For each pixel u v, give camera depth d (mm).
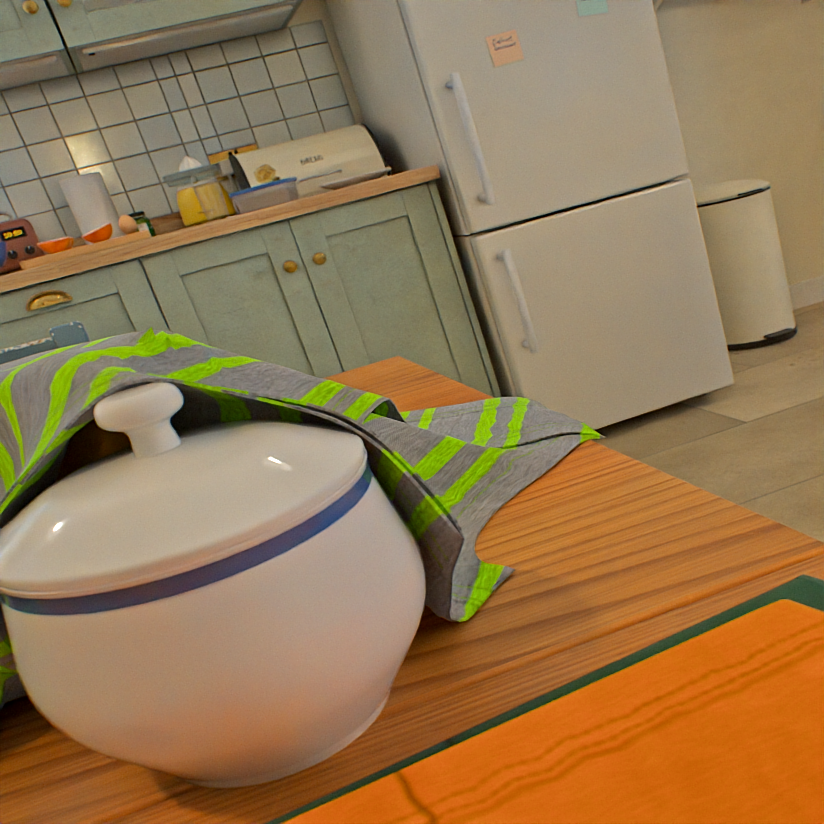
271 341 2170
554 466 338
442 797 167
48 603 168
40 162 2467
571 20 2079
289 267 2098
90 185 2365
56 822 199
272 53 2552
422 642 236
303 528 173
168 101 2512
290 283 2140
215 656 166
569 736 175
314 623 172
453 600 247
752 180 2773
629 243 2255
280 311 2158
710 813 146
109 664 167
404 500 218
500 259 2178
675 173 2241
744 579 227
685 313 2346
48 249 2051
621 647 210
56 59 2176
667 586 232
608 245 2242
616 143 2181
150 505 172
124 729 170
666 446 2221
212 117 2552
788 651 183
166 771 186
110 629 166
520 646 222
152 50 2399
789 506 1743
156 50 2411
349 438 203
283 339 2177
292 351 2190
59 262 1973
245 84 2553
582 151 2164
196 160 2570
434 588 225
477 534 292
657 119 2193
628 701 181
